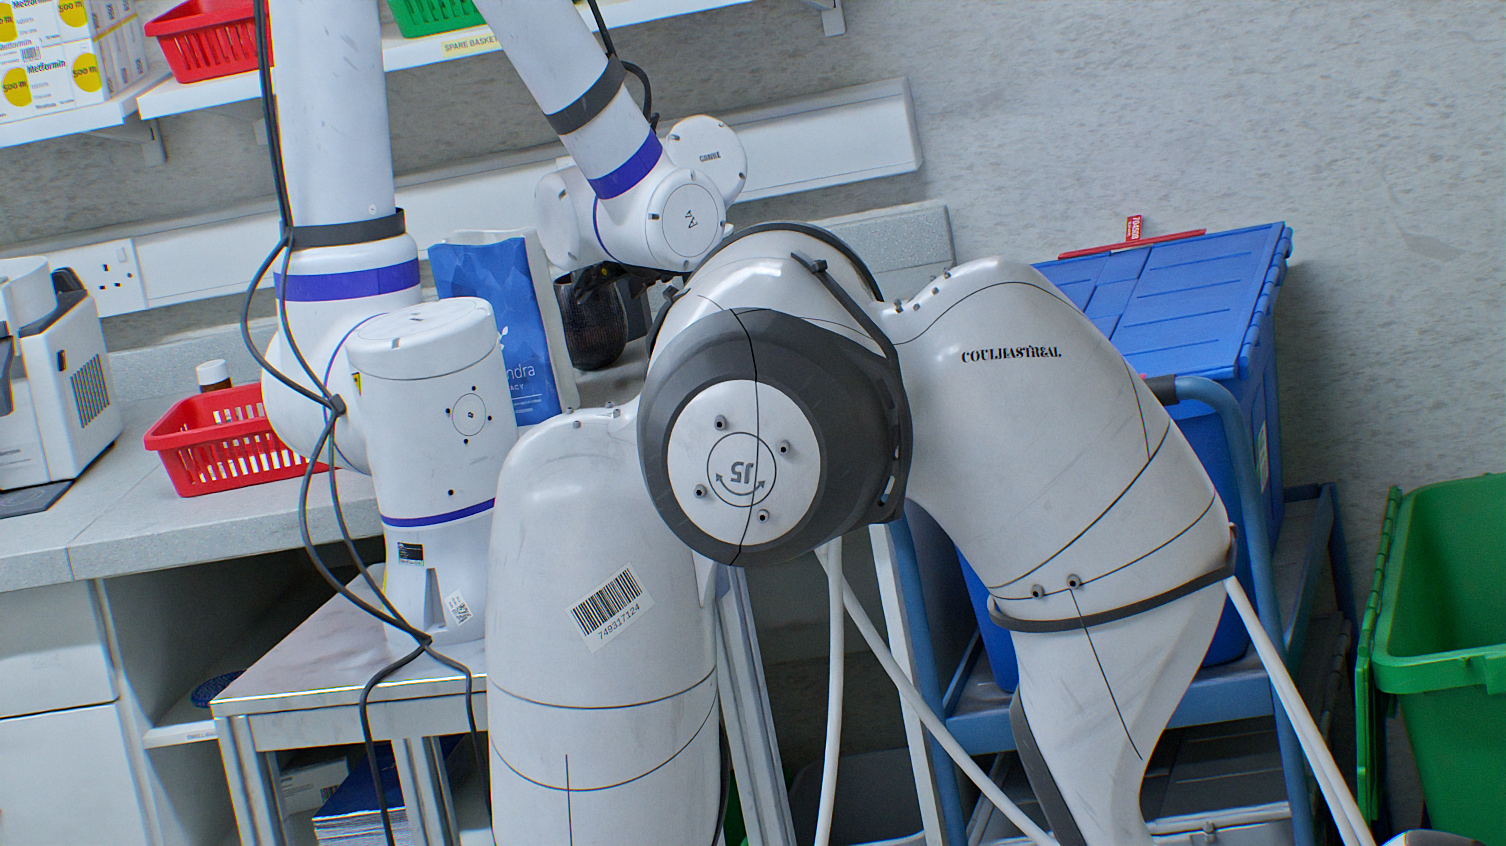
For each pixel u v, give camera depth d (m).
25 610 4.350
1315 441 4.581
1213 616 1.689
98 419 4.632
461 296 4.298
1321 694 4.290
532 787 1.726
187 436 4.312
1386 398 4.547
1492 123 4.436
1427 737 3.967
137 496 4.420
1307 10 4.454
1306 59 4.469
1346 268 4.520
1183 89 4.512
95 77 4.613
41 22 4.608
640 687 1.707
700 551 1.638
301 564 4.905
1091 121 4.548
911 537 4.002
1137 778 1.710
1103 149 4.553
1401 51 4.440
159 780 4.416
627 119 3.966
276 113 4.790
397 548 3.840
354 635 3.921
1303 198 4.511
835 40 4.597
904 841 4.263
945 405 1.656
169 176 4.846
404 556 3.833
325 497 4.216
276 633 4.666
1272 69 4.481
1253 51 4.481
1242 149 4.513
